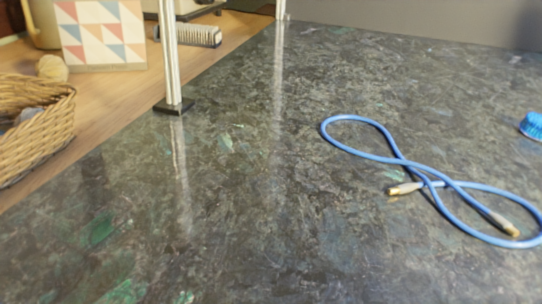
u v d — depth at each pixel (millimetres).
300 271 526
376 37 1286
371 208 628
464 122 855
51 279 507
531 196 661
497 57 1169
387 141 787
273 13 2639
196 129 806
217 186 663
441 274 527
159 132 794
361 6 1321
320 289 504
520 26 1196
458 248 565
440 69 1086
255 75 1025
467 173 708
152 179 674
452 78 1040
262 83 988
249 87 968
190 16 1560
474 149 771
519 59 1160
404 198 649
